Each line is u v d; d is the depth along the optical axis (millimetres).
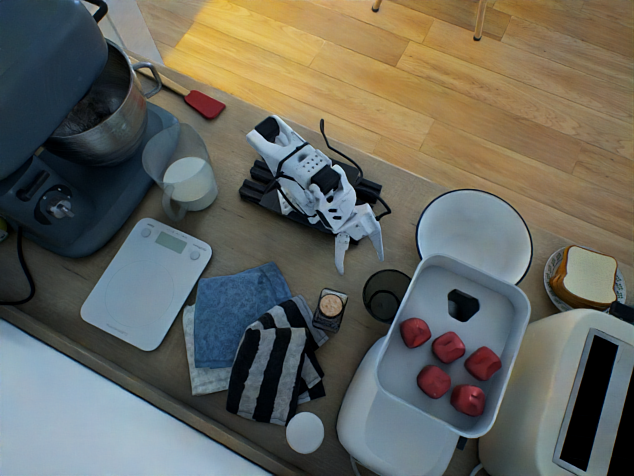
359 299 799
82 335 774
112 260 805
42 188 687
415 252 831
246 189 842
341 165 855
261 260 824
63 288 803
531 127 1998
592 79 2095
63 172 846
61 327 779
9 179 641
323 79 2087
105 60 696
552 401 560
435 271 574
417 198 871
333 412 732
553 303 798
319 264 822
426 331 521
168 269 799
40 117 622
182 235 822
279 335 708
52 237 766
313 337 764
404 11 2240
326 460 706
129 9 1547
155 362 758
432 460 534
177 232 825
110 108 873
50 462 303
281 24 2206
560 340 597
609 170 1923
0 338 586
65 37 607
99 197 827
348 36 2181
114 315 770
